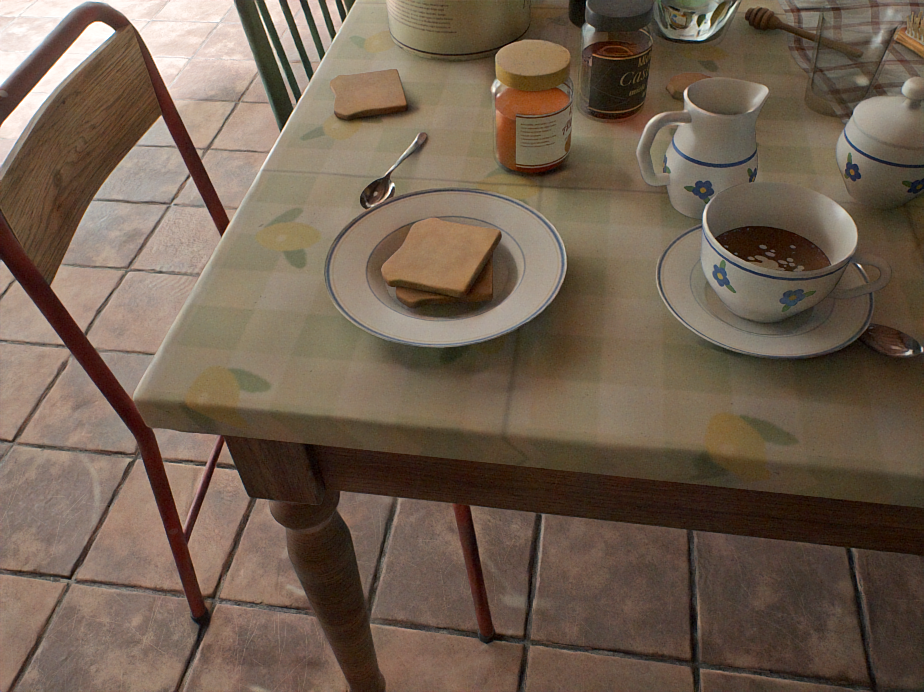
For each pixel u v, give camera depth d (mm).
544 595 1284
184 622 1279
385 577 1318
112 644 1259
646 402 558
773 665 1194
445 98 850
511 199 690
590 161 760
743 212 617
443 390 574
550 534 1359
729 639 1224
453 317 610
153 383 590
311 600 889
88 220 2020
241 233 707
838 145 688
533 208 678
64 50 845
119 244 1948
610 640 1230
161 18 2804
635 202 714
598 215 703
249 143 2232
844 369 571
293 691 1198
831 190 714
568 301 631
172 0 2904
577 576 1304
